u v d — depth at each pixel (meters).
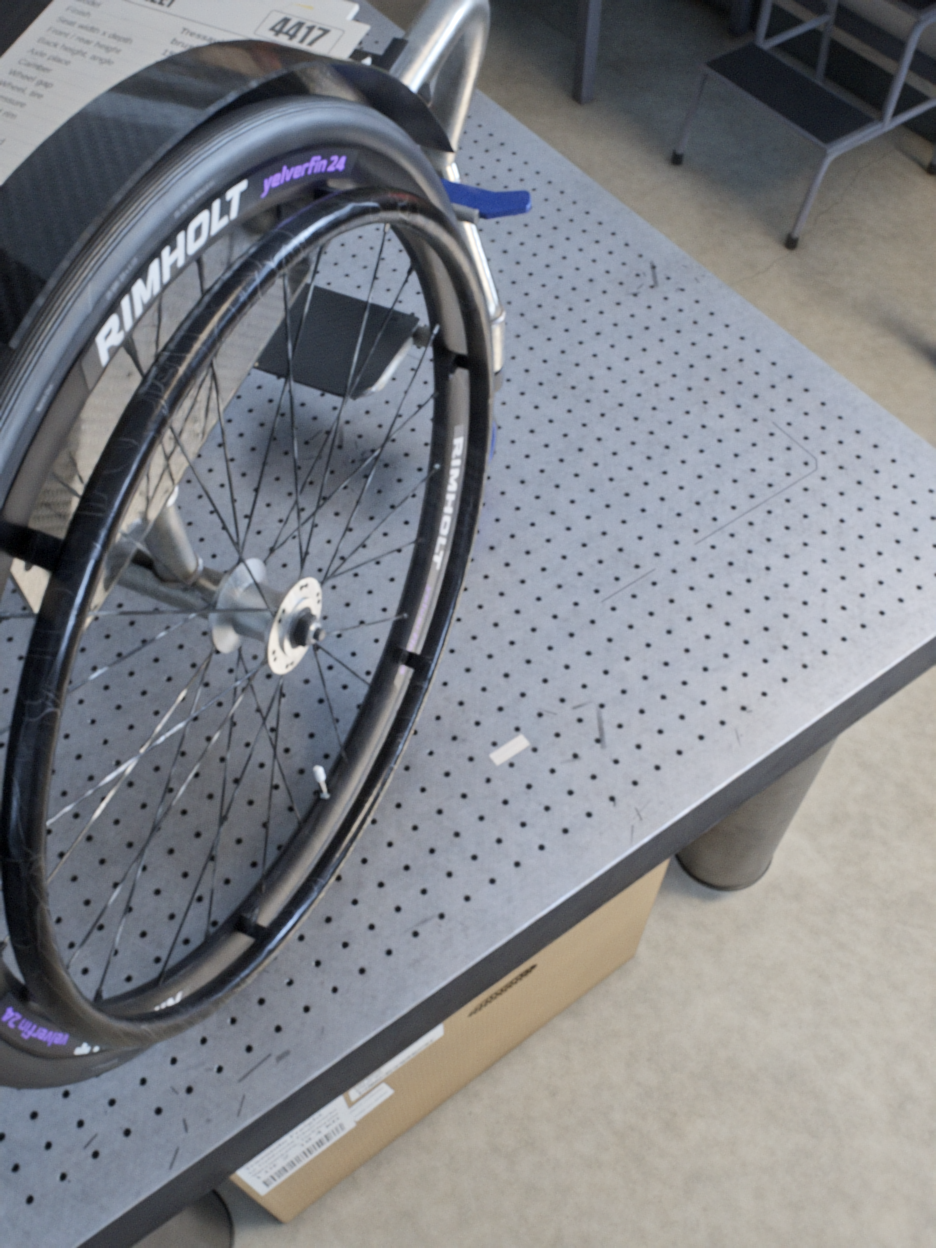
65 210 0.429
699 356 1.251
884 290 2.561
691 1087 1.625
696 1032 1.667
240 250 0.606
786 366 1.241
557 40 3.144
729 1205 1.541
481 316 0.764
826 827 1.844
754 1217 1.533
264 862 0.825
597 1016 1.681
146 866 0.929
